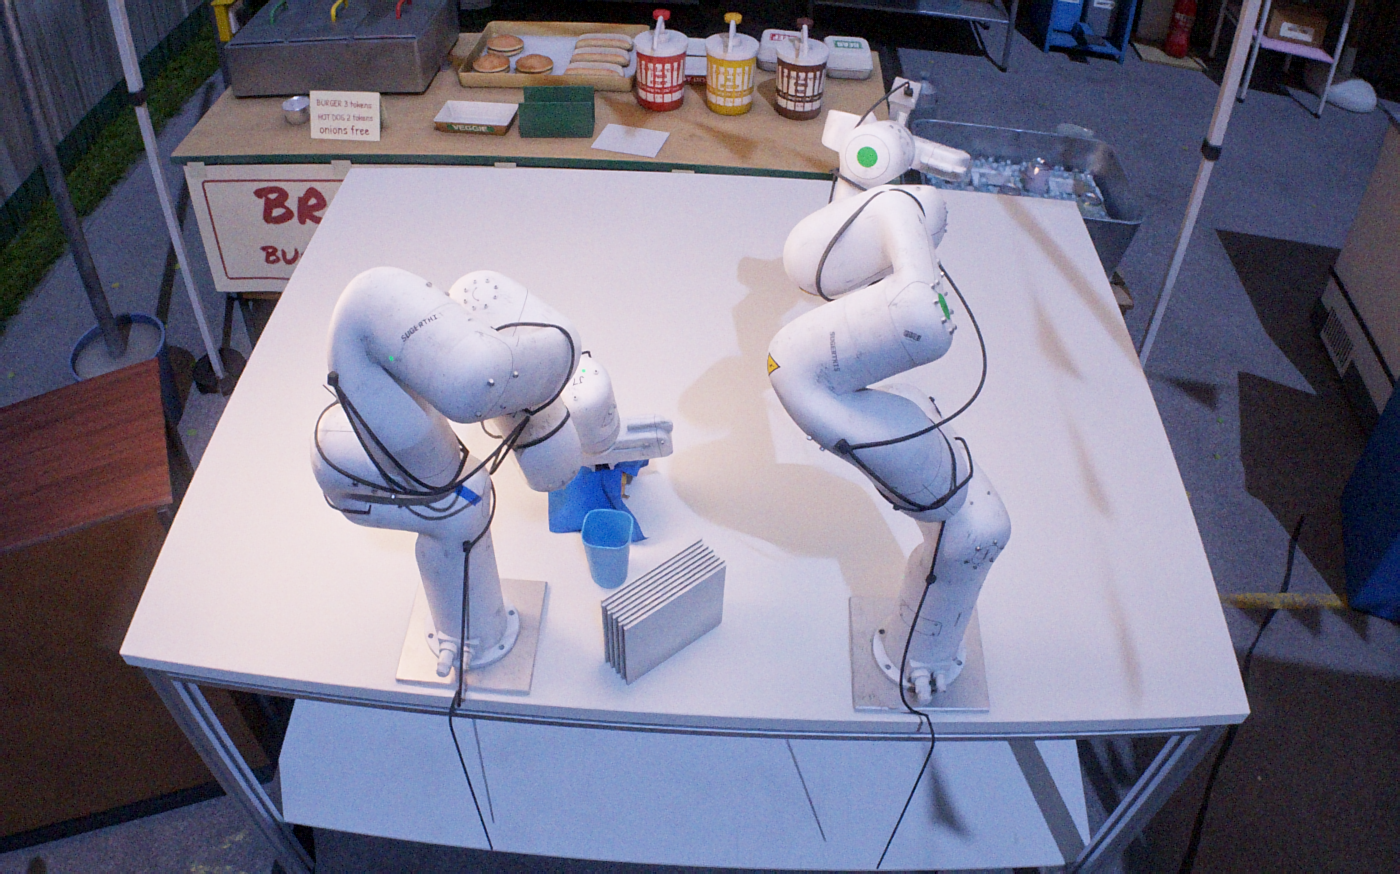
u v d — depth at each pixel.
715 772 1.913
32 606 1.496
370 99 2.424
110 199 3.756
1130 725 1.294
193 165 2.465
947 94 4.356
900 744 1.953
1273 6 4.291
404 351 0.894
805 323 0.977
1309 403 3.002
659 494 1.561
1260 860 1.944
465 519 1.151
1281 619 2.412
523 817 1.837
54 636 1.557
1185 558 1.473
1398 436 2.315
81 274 2.477
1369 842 1.938
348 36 2.538
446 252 1.986
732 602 1.424
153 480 1.511
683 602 1.296
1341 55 4.942
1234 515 2.669
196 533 1.485
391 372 0.925
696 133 2.486
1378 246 2.794
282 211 2.548
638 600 1.276
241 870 1.943
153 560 1.553
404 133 2.493
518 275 1.934
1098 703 1.300
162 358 2.706
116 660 1.655
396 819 1.821
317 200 2.519
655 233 2.033
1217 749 2.157
